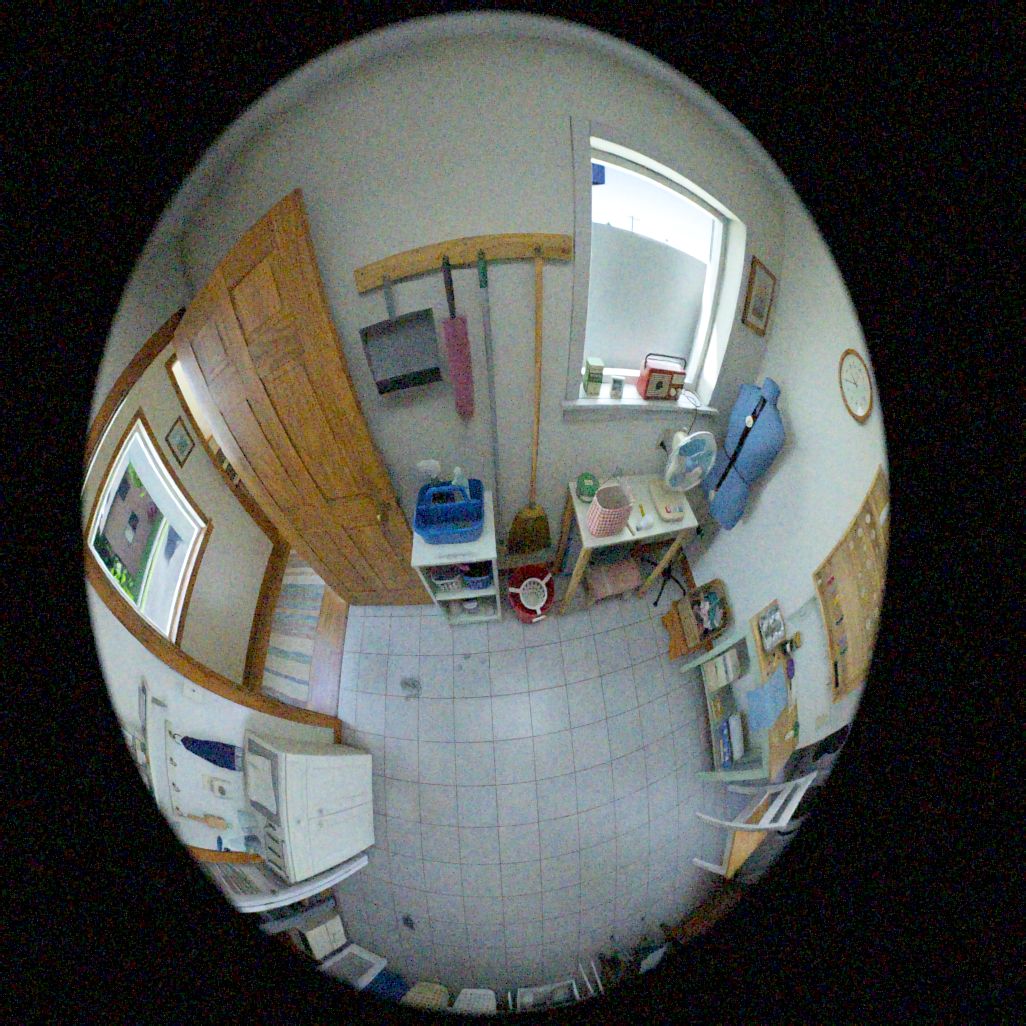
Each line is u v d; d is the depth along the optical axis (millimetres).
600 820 916
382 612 1826
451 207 486
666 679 1316
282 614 1826
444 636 1703
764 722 440
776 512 732
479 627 1719
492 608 1651
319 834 529
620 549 1696
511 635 1668
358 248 522
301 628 1757
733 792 613
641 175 383
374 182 386
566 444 1120
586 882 661
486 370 872
